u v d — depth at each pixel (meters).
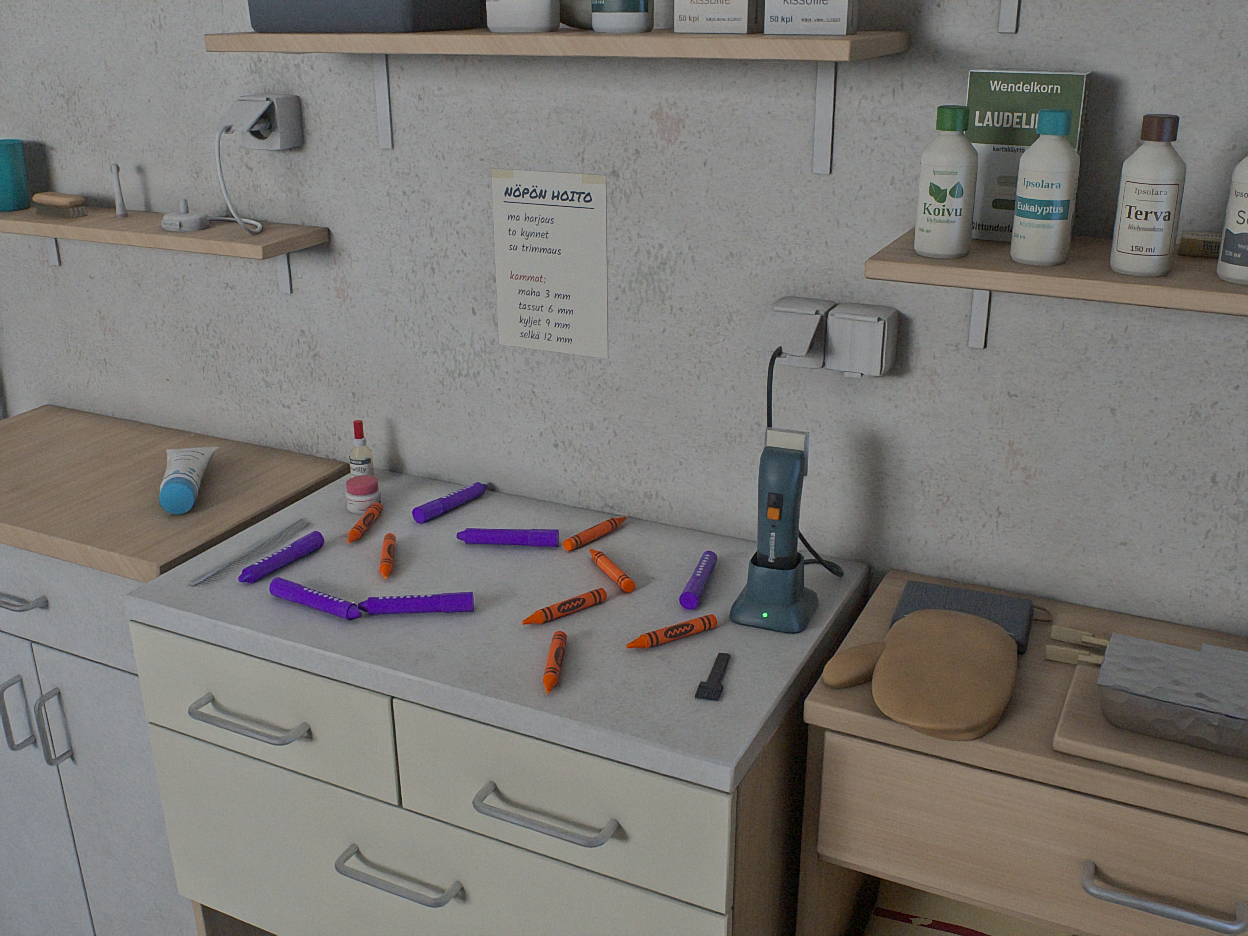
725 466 1.394
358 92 1.447
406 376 1.559
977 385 1.232
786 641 1.193
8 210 1.676
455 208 1.441
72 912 1.747
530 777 1.111
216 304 1.666
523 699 1.099
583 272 1.391
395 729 1.174
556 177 1.366
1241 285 0.948
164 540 1.422
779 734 1.117
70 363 1.844
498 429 1.521
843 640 1.289
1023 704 1.083
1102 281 0.966
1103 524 1.221
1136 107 1.082
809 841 1.169
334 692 1.193
